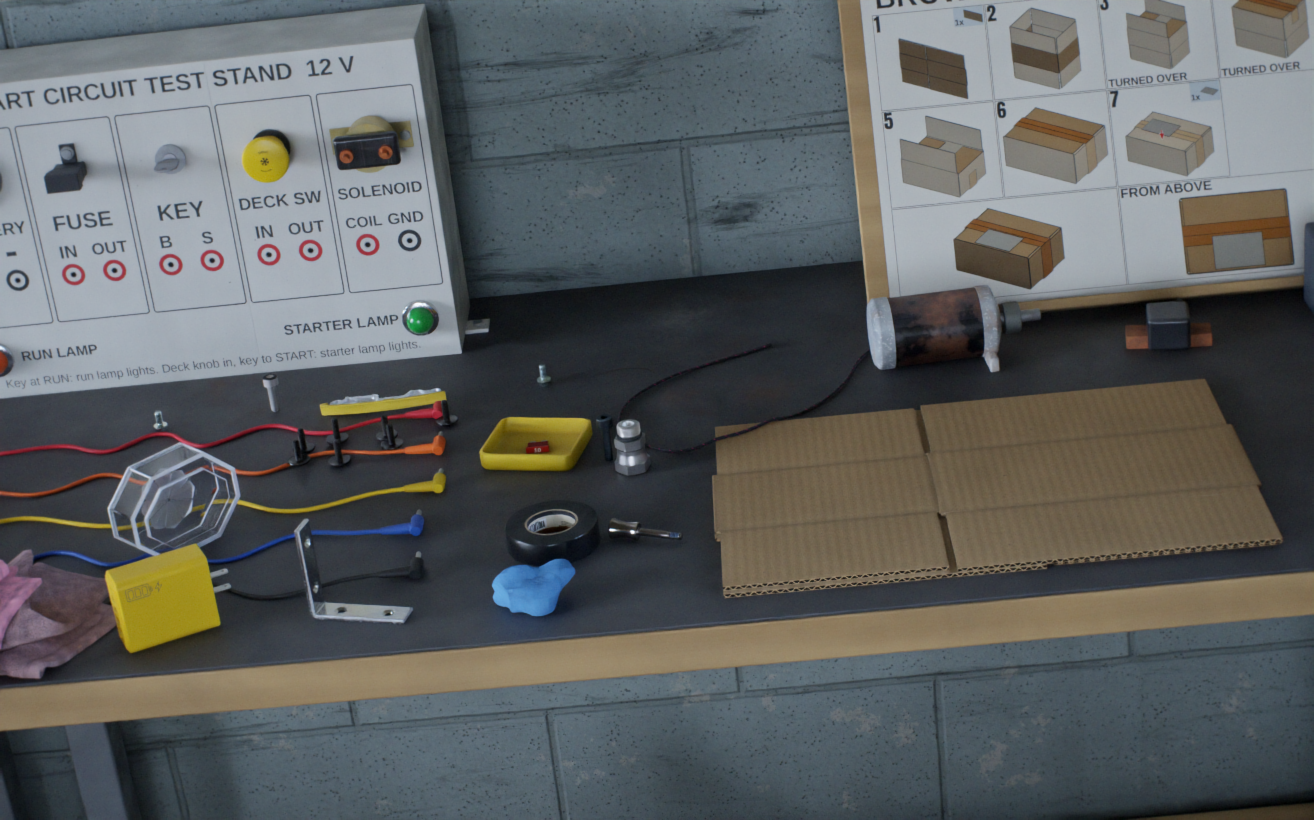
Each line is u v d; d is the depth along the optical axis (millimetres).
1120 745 2527
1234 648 2475
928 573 1737
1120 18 2132
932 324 2030
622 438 1929
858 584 1738
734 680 2495
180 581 1756
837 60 2209
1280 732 2519
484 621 1751
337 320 2182
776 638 1719
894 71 2141
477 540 1865
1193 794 2553
